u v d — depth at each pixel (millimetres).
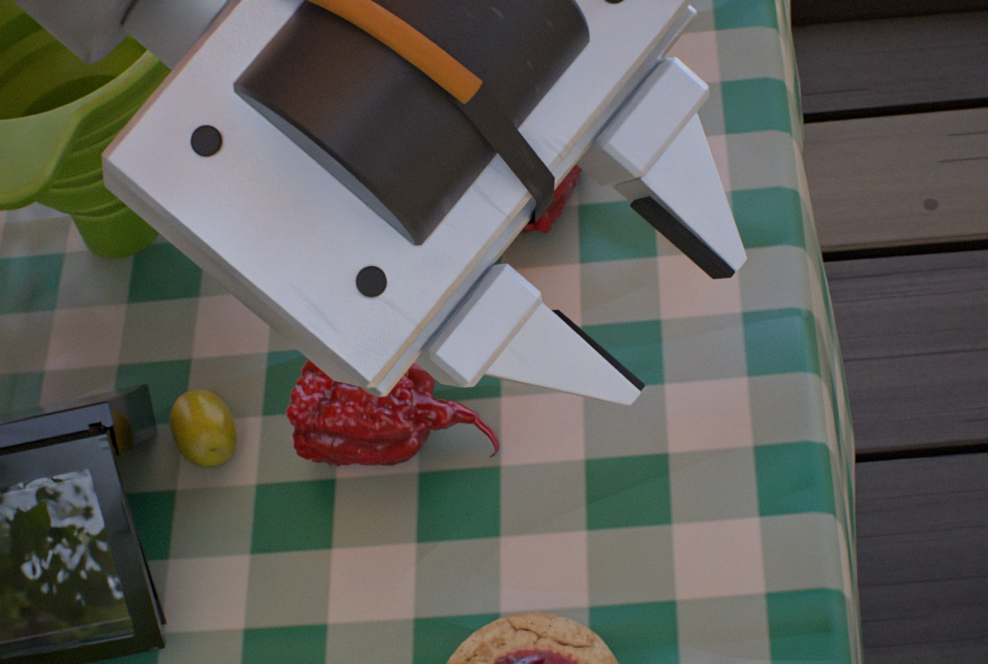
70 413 566
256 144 389
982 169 1621
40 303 672
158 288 669
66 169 611
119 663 582
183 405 613
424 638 573
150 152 385
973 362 1507
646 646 562
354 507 604
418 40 369
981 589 1389
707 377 615
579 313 637
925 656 1364
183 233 388
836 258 1596
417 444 600
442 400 607
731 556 575
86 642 571
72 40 404
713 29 706
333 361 395
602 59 402
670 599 570
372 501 605
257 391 636
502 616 574
